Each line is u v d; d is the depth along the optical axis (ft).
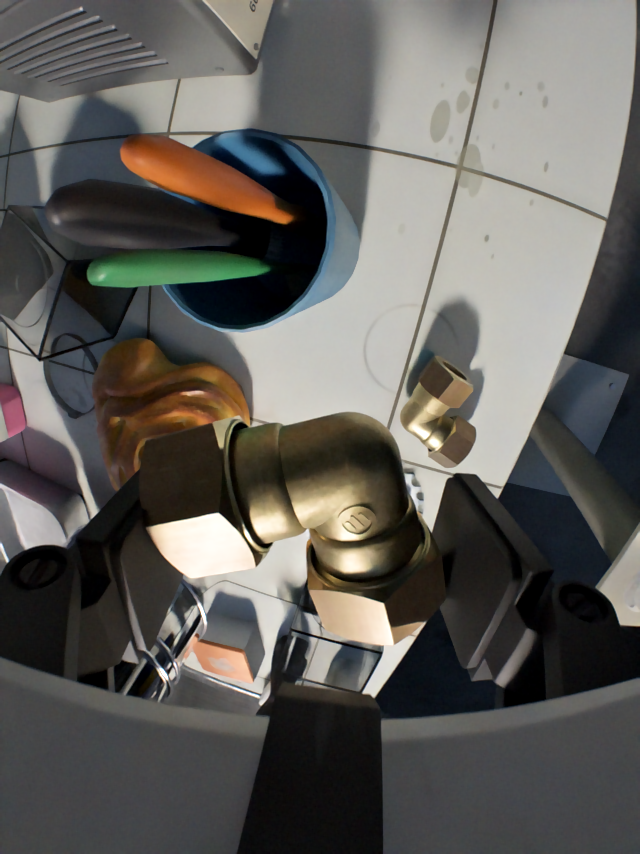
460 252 0.654
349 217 0.543
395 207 0.643
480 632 0.203
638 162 2.206
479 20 0.434
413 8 0.447
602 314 2.882
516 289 0.659
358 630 0.242
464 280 0.675
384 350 0.767
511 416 0.768
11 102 0.623
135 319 0.851
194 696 2.655
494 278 0.660
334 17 0.483
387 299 0.722
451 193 0.610
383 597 0.219
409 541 0.233
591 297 2.848
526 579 0.177
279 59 0.542
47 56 0.357
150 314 0.837
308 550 0.277
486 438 0.801
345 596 0.229
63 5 0.222
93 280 0.209
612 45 0.379
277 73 0.557
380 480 0.212
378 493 0.213
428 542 0.251
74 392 0.993
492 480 0.840
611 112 0.457
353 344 0.775
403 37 0.484
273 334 0.800
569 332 0.669
